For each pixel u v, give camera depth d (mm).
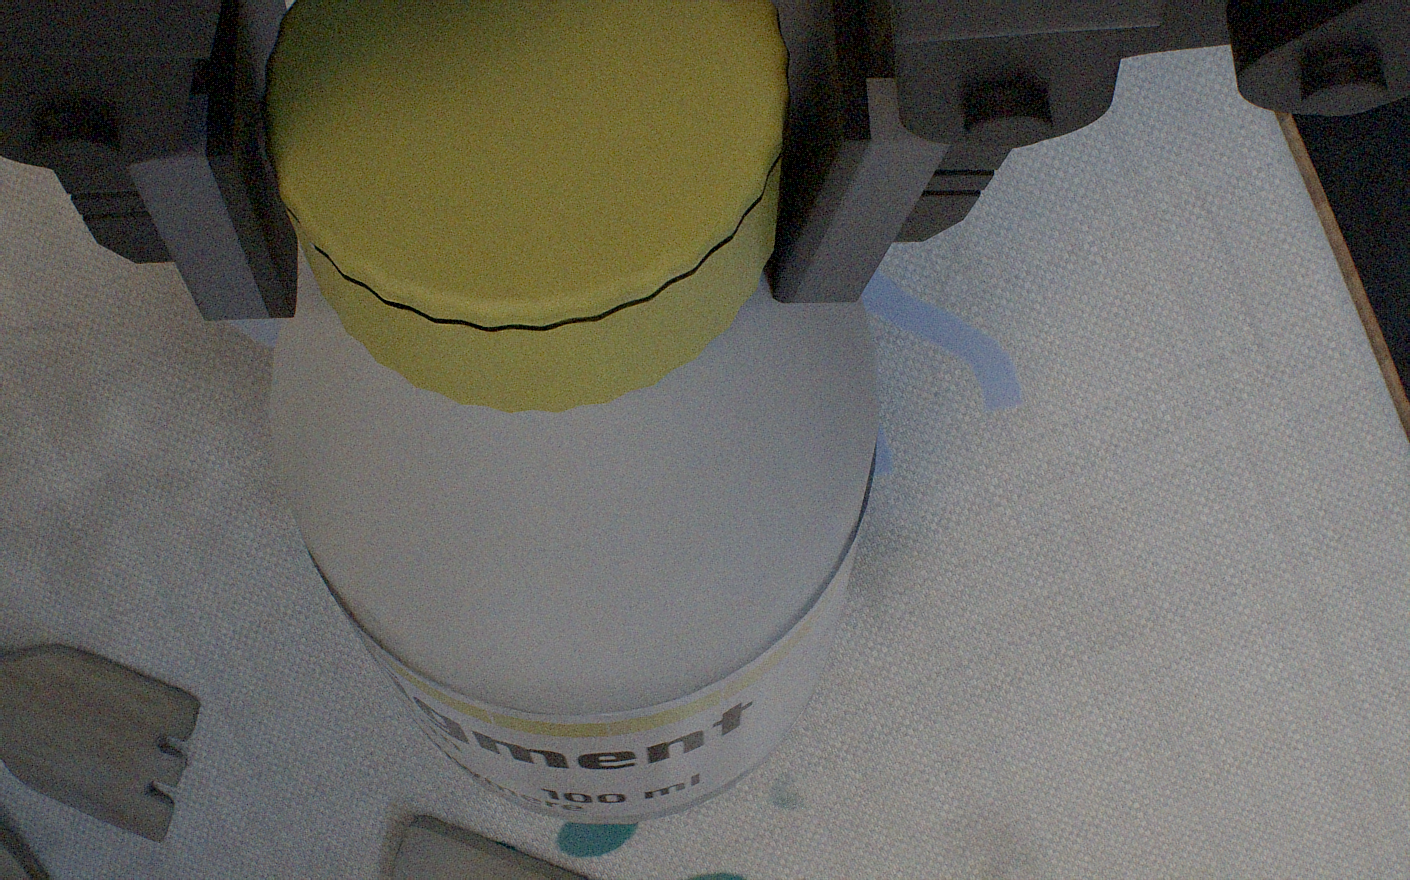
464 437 137
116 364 325
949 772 325
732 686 174
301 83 119
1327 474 308
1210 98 298
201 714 337
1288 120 309
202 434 326
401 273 114
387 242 115
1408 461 307
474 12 120
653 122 118
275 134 117
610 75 119
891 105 113
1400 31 96
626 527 145
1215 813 322
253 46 117
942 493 315
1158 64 297
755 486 149
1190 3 104
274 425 163
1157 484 311
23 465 331
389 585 155
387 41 120
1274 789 320
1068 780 323
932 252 307
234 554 330
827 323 154
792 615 169
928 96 104
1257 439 308
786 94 119
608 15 120
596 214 116
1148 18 83
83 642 337
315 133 117
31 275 323
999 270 307
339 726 334
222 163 109
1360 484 308
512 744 184
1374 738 316
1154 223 303
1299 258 301
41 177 320
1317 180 311
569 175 117
